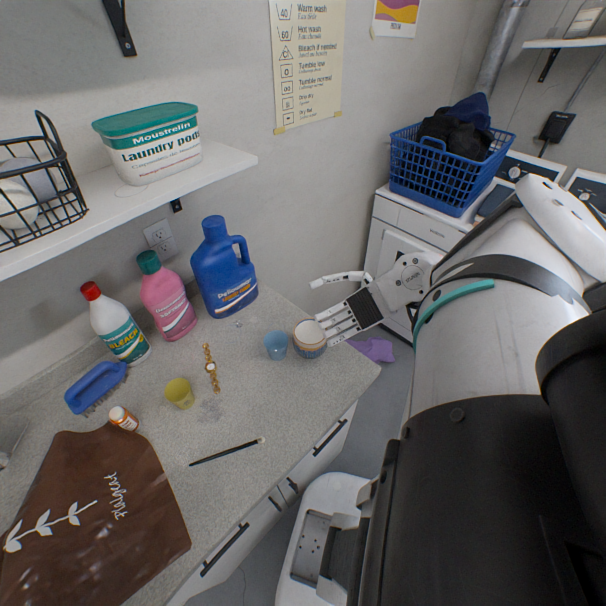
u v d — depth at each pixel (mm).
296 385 712
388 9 894
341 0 749
